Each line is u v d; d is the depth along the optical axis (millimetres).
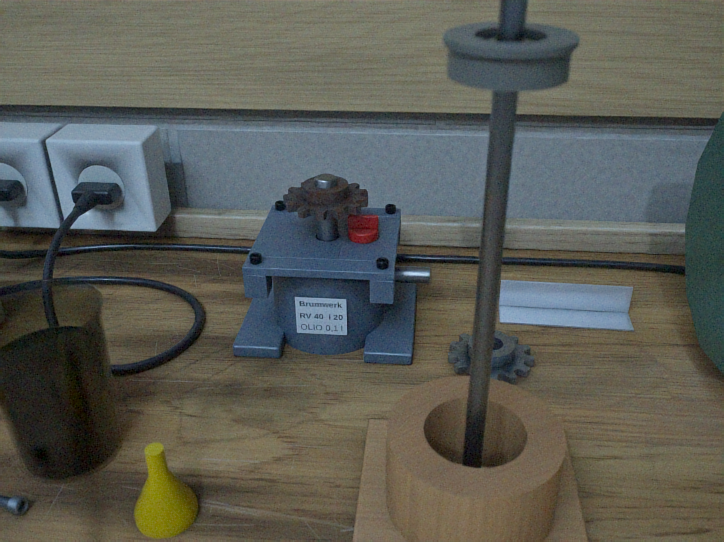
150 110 669
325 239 516
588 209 675
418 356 522
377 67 611
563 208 677
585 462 429
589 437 448
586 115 614
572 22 578
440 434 397
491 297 322
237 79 628
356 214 492
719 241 462
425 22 589
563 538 367
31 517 398
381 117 651
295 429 457
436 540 350
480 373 343
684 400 477
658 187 657
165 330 555
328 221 509
